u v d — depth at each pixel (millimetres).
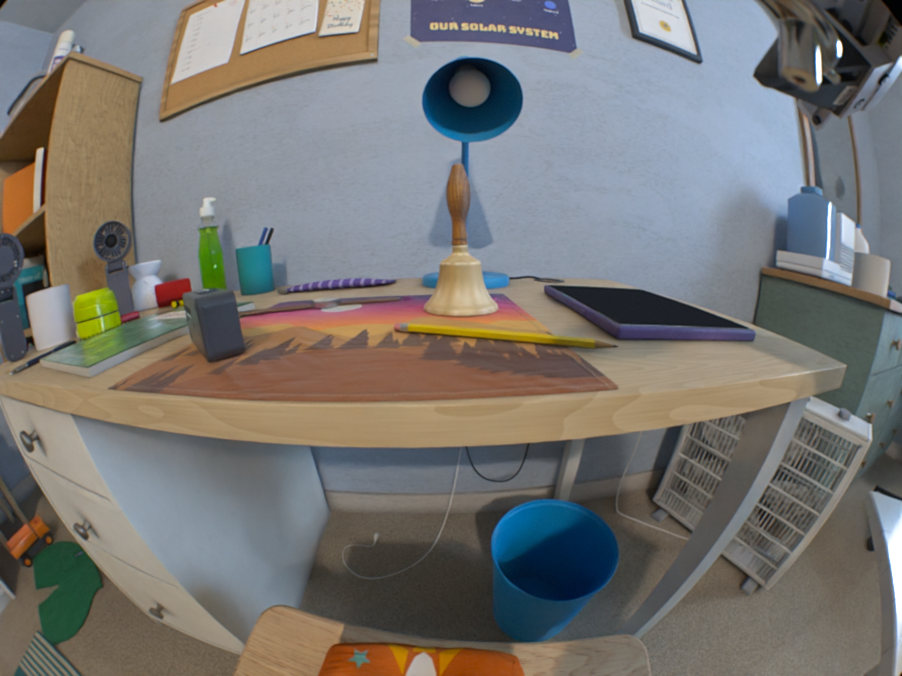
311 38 481
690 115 550
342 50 502
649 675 156
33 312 235
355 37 490
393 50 518
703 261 691
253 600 422
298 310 372
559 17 474
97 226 473
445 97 371
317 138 589
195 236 647
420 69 539
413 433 149
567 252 690
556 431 151
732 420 601
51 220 319
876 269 272
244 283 558
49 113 264
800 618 271
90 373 164
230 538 415
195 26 405
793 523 392
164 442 314
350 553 776
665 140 584
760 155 563
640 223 663
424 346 223
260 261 557
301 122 572
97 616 311
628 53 500
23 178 320
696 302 731
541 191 643
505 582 456
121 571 295
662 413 150
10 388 142
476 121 387
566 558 622
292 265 688
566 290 403
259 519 520
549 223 668
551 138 599
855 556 291
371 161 615
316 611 582
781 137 525
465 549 800
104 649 236
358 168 619
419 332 252
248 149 584
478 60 310
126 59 396
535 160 618
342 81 541
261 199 630
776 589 401
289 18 449
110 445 222
